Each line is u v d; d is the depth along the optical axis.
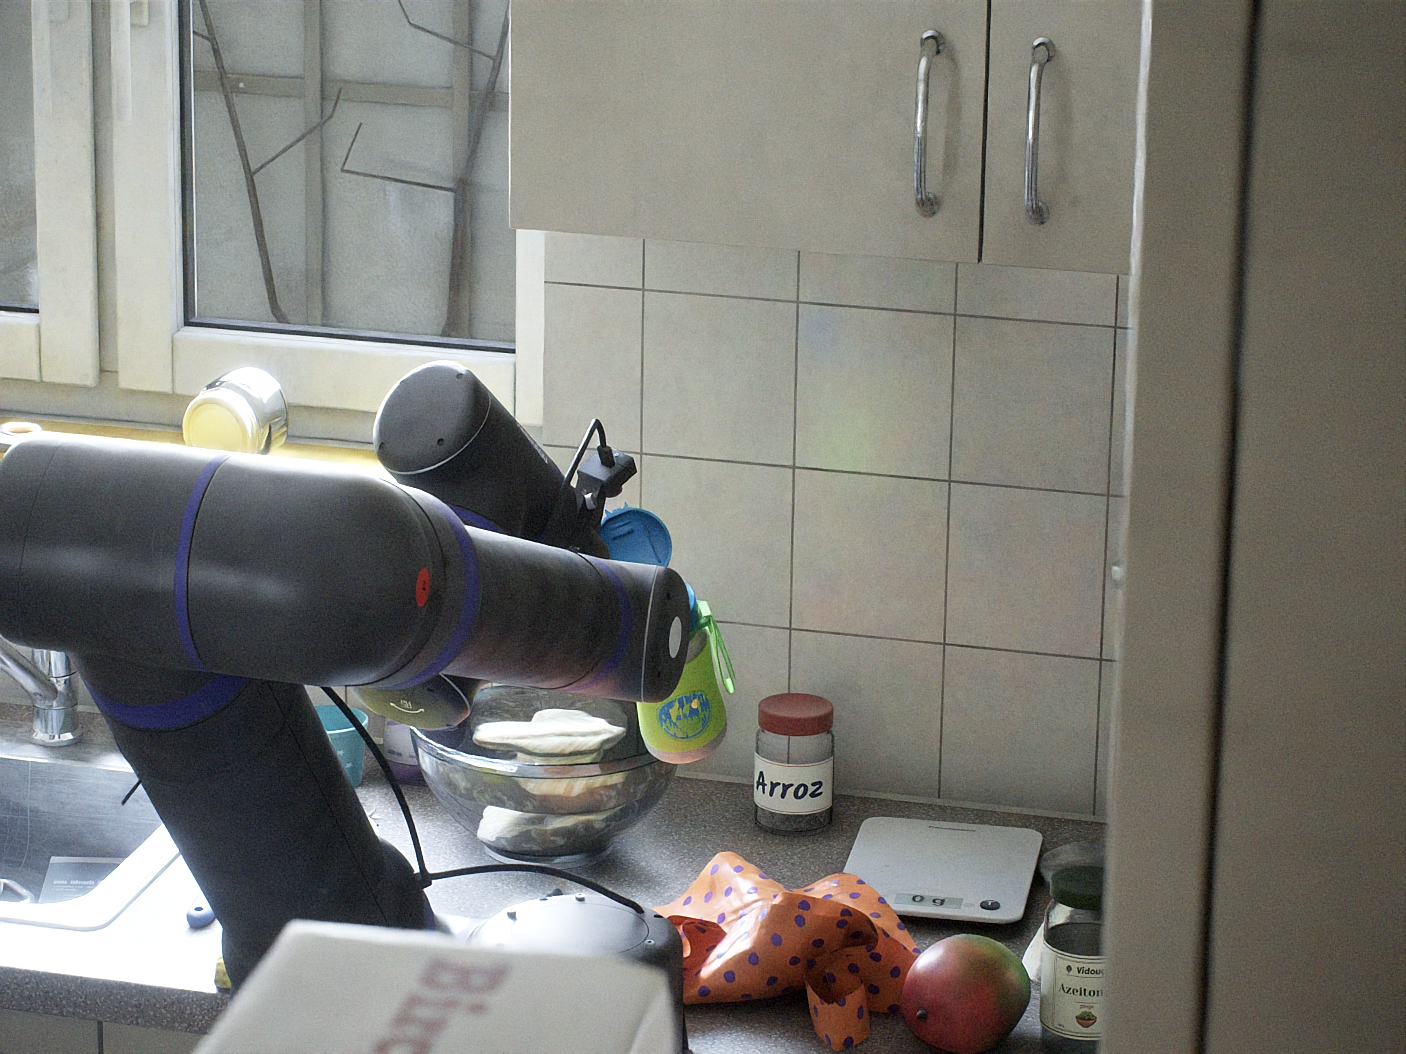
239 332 4.214
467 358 4.130
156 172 4.160
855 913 3.354
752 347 3.790
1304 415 0.697
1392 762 0.709
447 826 3.780
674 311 3.800
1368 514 0.699
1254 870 0.721
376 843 2.942
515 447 3.191
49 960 3.465
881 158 3.369
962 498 3.776
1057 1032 3.294
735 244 3.421
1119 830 0.727
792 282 3.764
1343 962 0.721
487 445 3.161
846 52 3.354
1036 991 3.439
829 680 3.856
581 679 2.994
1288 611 0.707
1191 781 0.721
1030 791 3.833
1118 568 3.588
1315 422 0.697
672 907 3.585
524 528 3.218
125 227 4.185
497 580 2.753
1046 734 3.814
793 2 3.354
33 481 2.587
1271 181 0.688
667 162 3.417
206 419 4.072
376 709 3.160
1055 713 3.807
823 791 3.767
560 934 3.039
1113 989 0.735
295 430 4.219
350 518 2.531
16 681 3.886
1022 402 3.737
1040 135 3.330
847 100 3.364
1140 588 0.714
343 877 2.884
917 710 3.841
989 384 3.741
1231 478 0.714
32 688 3.898
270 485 2.550
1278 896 0.721
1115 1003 0.735
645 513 3.466
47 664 3.937
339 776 2.854
